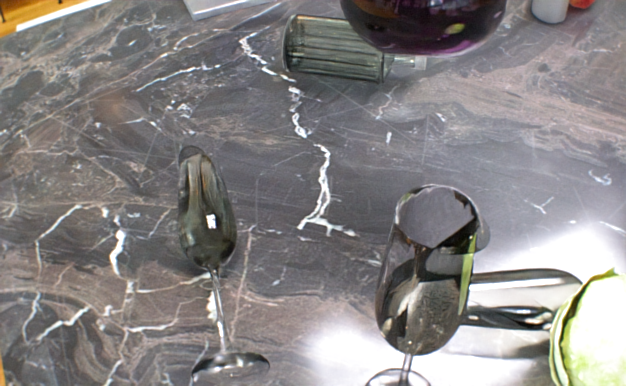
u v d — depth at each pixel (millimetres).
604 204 743
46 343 615
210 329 633
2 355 600
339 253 701
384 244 709
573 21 1053
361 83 917
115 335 626
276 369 601
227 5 1059
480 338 619
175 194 767
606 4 1107
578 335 513
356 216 739
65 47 1018
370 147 821
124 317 642
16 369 589
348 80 923
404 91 903
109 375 592
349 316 643
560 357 526
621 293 517
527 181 774
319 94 900
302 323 638
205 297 661
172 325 636
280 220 736
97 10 1103
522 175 781
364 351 614
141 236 721
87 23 1071
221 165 802
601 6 1100
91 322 636
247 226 730
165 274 682
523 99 890
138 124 863
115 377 590
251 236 720
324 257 697
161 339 624
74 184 782
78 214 746
